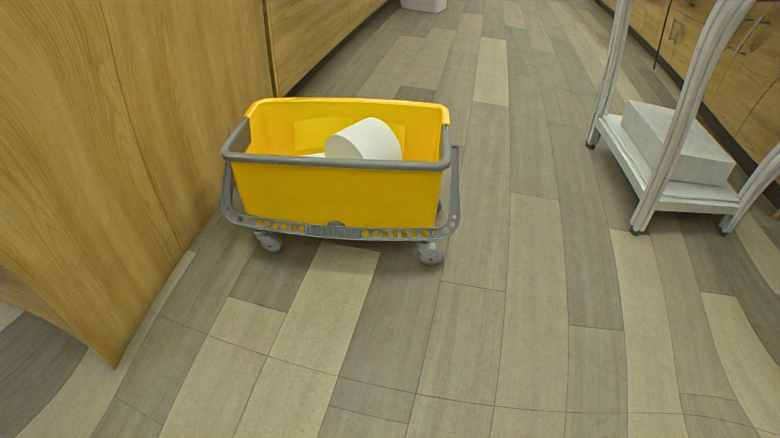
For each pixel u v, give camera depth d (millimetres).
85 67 516
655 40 2224
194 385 695
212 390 693
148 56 681
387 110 915
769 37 1195
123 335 723
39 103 446
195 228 996
